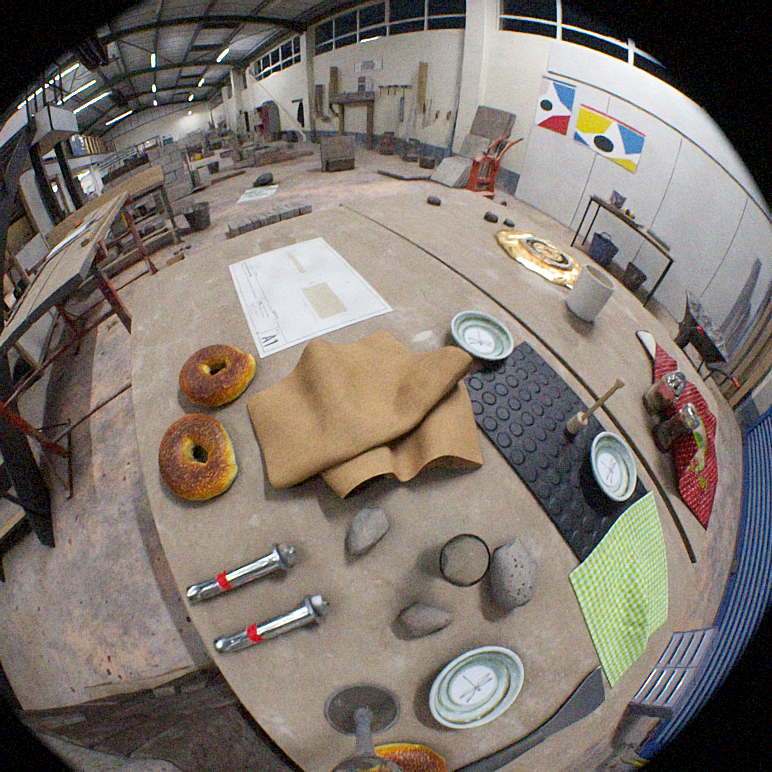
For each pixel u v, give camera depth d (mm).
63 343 1536
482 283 465
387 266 482
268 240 551
